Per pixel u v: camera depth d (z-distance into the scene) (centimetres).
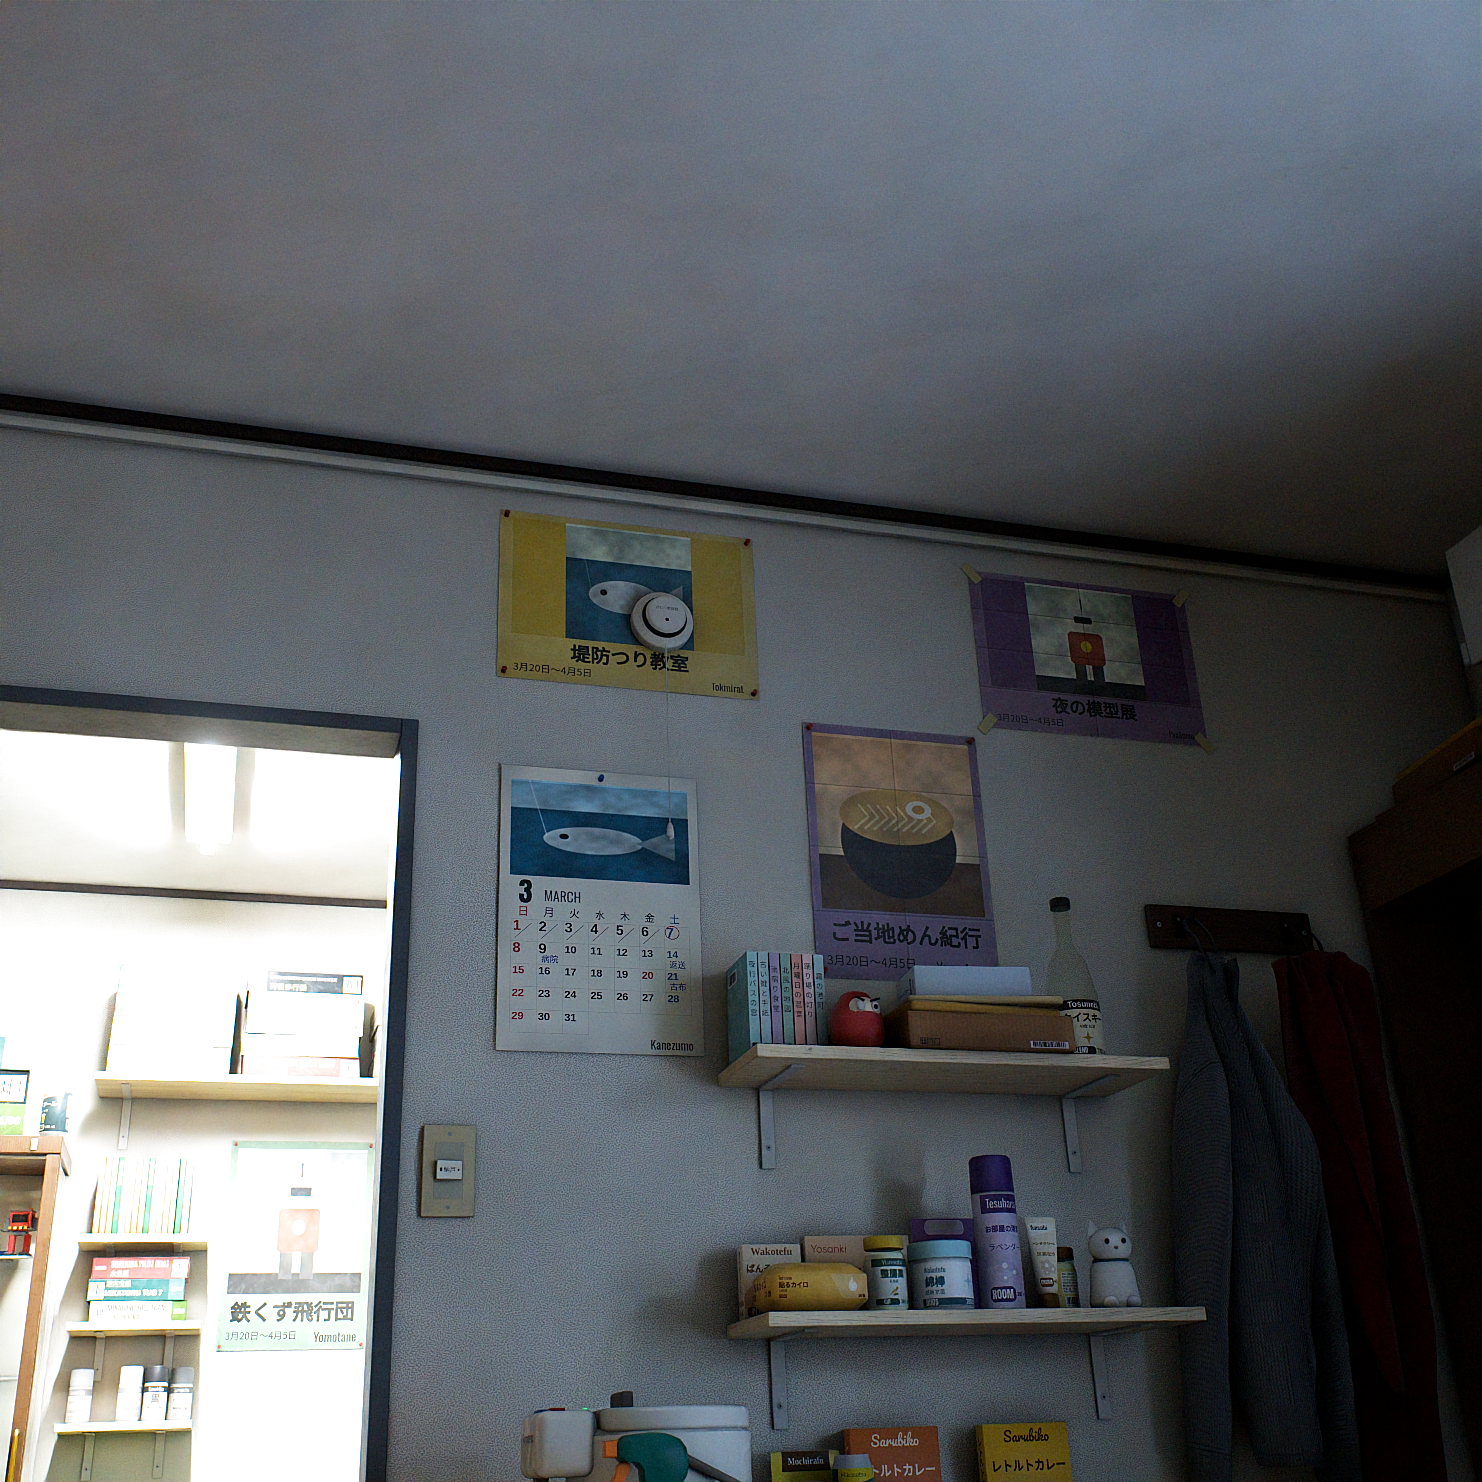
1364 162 214.4
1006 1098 249.9
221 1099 435.6
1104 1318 220.4
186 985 425.1
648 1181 229.7
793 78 197.9
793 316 238.6
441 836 241.2
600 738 254.7
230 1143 432.5
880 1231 236.2
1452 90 203.6
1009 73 198.5
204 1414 406.0
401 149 206.1
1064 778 276.0
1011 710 278.2
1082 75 199.2
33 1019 431.0
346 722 243.1
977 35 193.0
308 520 255.5
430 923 235.6
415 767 243.4
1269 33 194.4
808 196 216.3
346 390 250.8
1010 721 277.3
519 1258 220.8
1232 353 250.5
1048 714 280.0
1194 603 299.0
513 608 259.3
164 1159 413.7
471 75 195.7
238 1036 443.8
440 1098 226.2
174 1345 410.1
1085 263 230.4
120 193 211.3
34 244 219.3
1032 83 200.0
